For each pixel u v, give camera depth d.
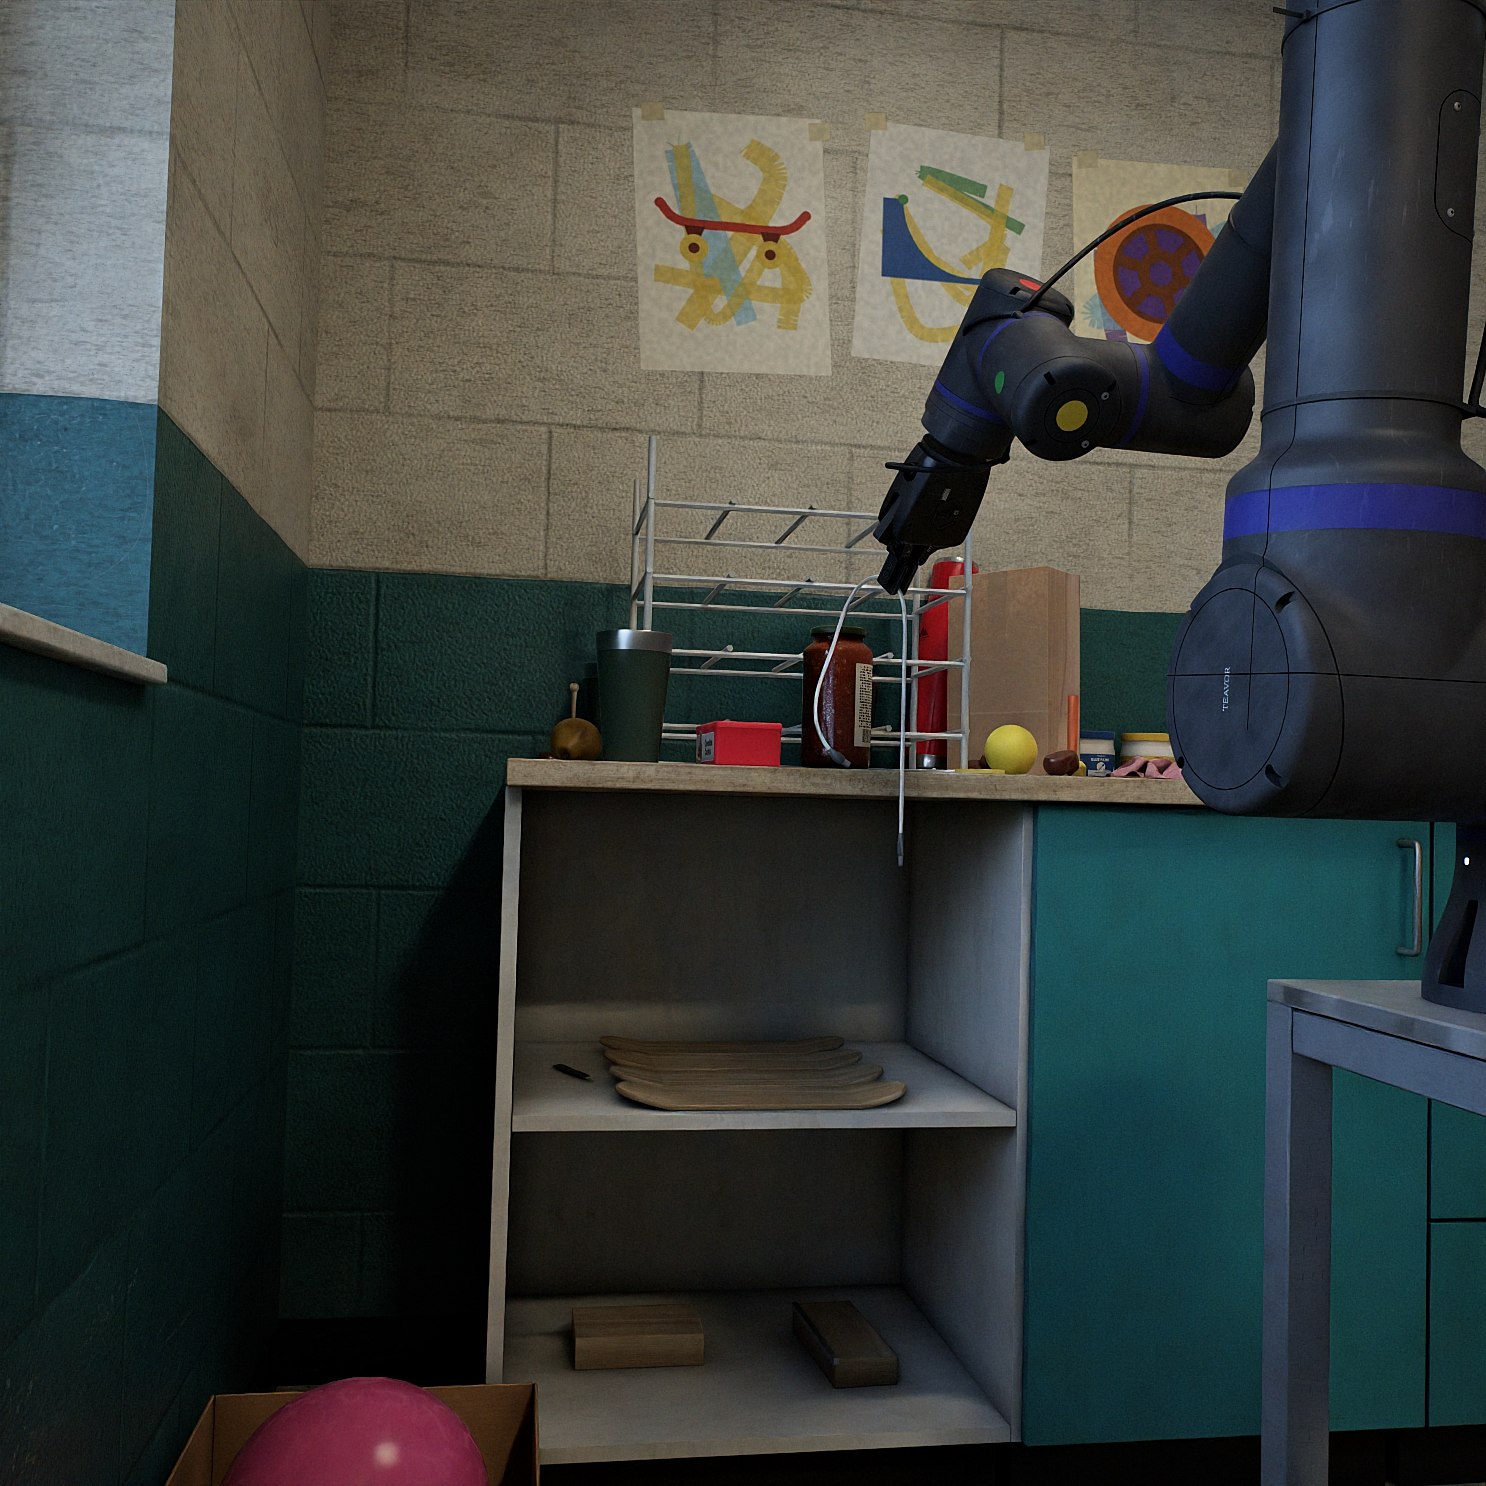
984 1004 1.778
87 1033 1.052
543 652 2.076
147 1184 1.241
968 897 1.855
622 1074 1.720
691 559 2.117
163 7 1.200
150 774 1.205
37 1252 0.957
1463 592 0.846
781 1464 1.640
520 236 2.092
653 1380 1.738
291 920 1.981
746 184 2.149
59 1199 1.000
